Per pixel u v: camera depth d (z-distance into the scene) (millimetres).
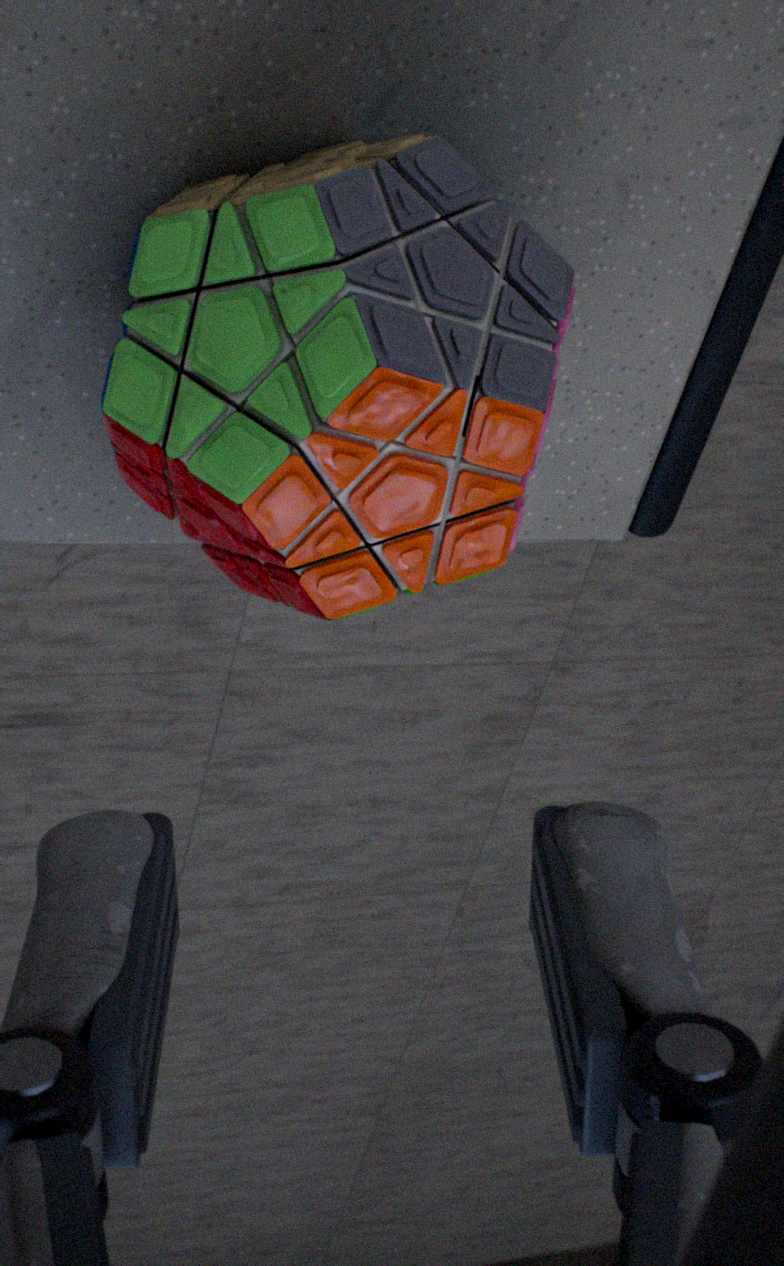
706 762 1901
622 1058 167
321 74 323
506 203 309
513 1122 2261
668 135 352
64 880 184
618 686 1780
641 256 369
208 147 325
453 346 290
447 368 289
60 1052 161
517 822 1873
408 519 302
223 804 1723
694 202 365
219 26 311
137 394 299
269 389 288
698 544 1683
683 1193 149
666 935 178
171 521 378
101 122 316
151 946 179
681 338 387
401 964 1975
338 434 288
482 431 294
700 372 396
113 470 365
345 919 1894
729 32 341
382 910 1903
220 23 311
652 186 359
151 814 194
